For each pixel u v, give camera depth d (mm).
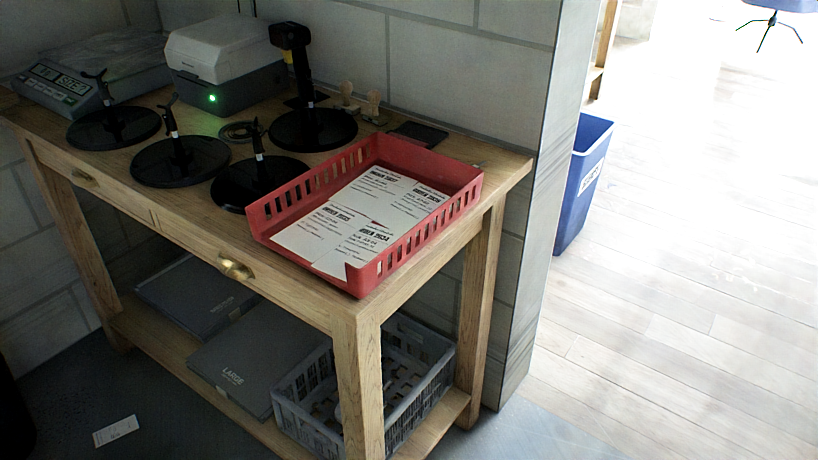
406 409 1445
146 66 1416
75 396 1818
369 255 957
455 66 1241
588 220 2568
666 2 5146
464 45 1202
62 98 1348
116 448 1677
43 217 1743
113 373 1890
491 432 1725
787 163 2964
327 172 1171
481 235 1291
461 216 1055
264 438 1515
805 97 3593
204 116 1365
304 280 917
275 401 1445
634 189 2765
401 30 1280
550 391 1843
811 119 3355
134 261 2065
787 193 2745
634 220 2569
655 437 1716
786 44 4327
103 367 1909
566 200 2177
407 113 1391
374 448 1188
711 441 1706
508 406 1797
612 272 2294
